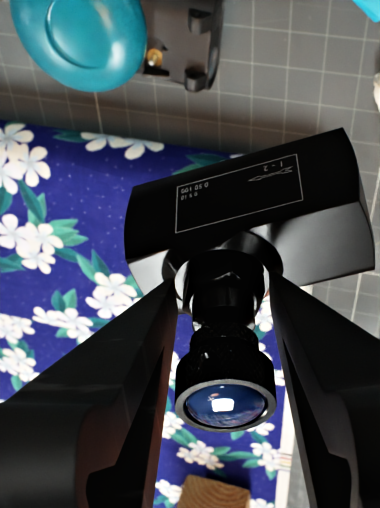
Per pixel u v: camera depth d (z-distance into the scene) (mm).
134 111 518
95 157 509
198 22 375
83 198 525
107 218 534
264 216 157
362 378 109
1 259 607
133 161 503
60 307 638
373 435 89
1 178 534
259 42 452
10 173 528
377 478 88
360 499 89
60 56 403
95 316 633
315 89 466
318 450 131
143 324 135
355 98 463
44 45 401
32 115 547
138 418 137
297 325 129
